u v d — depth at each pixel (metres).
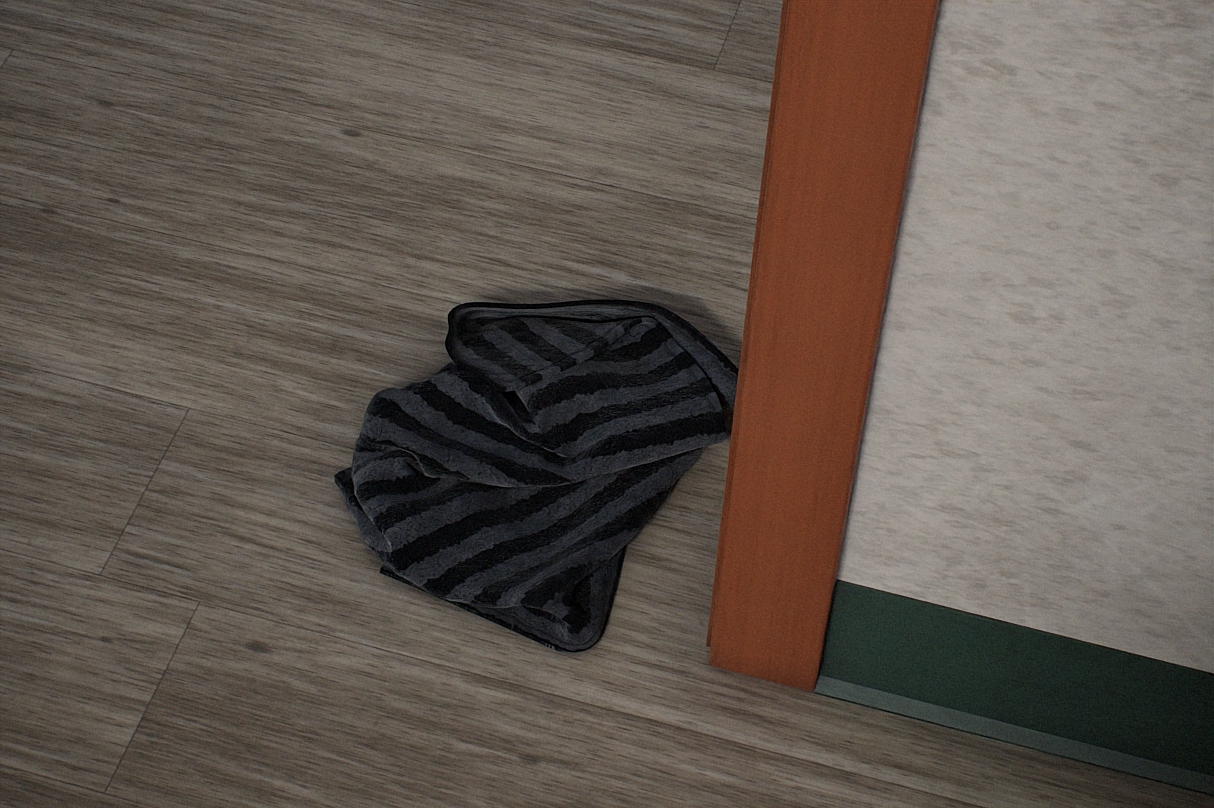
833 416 1.414
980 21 1.206
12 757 1.555
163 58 1.989
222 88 1.969
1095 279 1.305
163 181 1.897
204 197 1.888
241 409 1.750
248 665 1.608
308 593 1.647
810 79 1.240
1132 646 1.511
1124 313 1.316
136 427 1.736
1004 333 1.352
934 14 1.192
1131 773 1.577
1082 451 1.401
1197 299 1.295
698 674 1.616
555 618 1.633
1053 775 1.575
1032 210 1.283
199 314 1.808
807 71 1.237
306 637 1.624
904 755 1.581
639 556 1.678
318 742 1.571
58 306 1.808
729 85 1.994
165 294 1.820
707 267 1.859
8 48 1.990
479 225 1.879
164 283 1.827
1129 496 1.416
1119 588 1.476
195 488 1.702
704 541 1.688
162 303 1.814
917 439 1.432
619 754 1.574
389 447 1.695
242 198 1.889
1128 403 1.363
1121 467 1.401
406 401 1.704
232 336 1.795
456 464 1.684
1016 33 1.205
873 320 1.350
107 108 1.949
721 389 1.738
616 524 1.671
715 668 1.620
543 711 1.593
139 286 1.824
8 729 1.569
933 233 1.314
